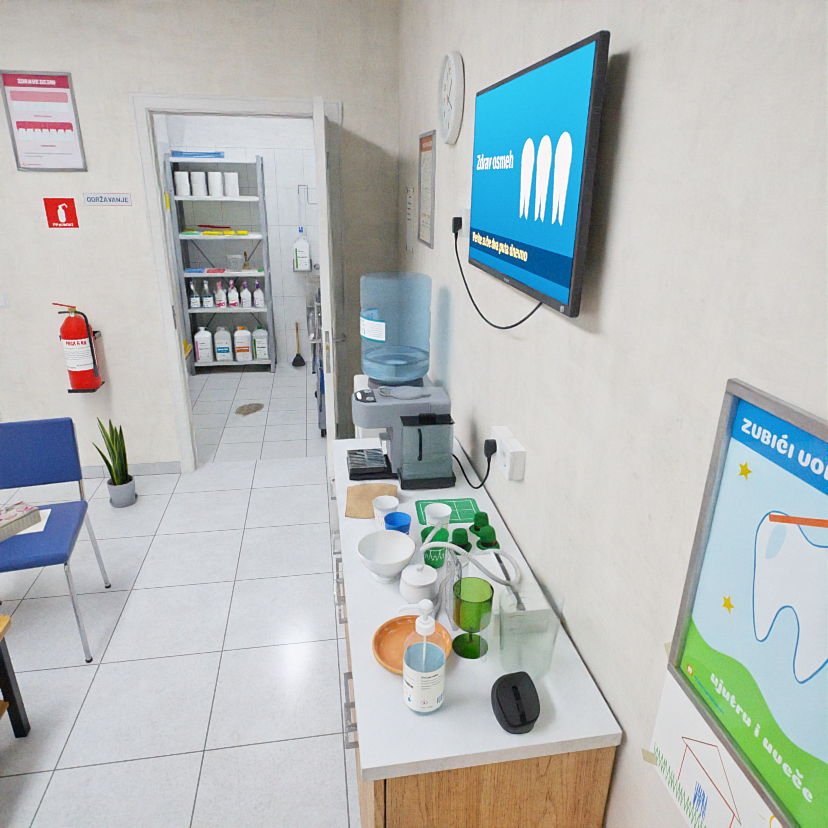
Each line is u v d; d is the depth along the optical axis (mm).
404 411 1829
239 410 4821
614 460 1052
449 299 2270
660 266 886
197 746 1980
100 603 2632
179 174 5039
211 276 5701
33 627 2487
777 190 659
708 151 769
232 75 3083
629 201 964
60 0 2859
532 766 1051
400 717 1065
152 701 2147
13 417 3510
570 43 1149
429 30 2403
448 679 1148
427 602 1023
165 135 5139
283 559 2955
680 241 836
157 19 2948
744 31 697
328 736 2023
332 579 2814
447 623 1292
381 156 3336
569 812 1112
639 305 948
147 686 2209
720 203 751
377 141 3306
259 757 1946
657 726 951
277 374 5714
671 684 907
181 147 5278
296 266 5641
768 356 683
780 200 655
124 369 3517
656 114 879
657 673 946
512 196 1332
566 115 1038
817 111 603
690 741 865
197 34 2996
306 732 2037
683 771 885
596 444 1118
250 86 3114
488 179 1503
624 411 1010
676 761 902
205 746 1981
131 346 3477
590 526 1159
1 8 2834
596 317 1095
